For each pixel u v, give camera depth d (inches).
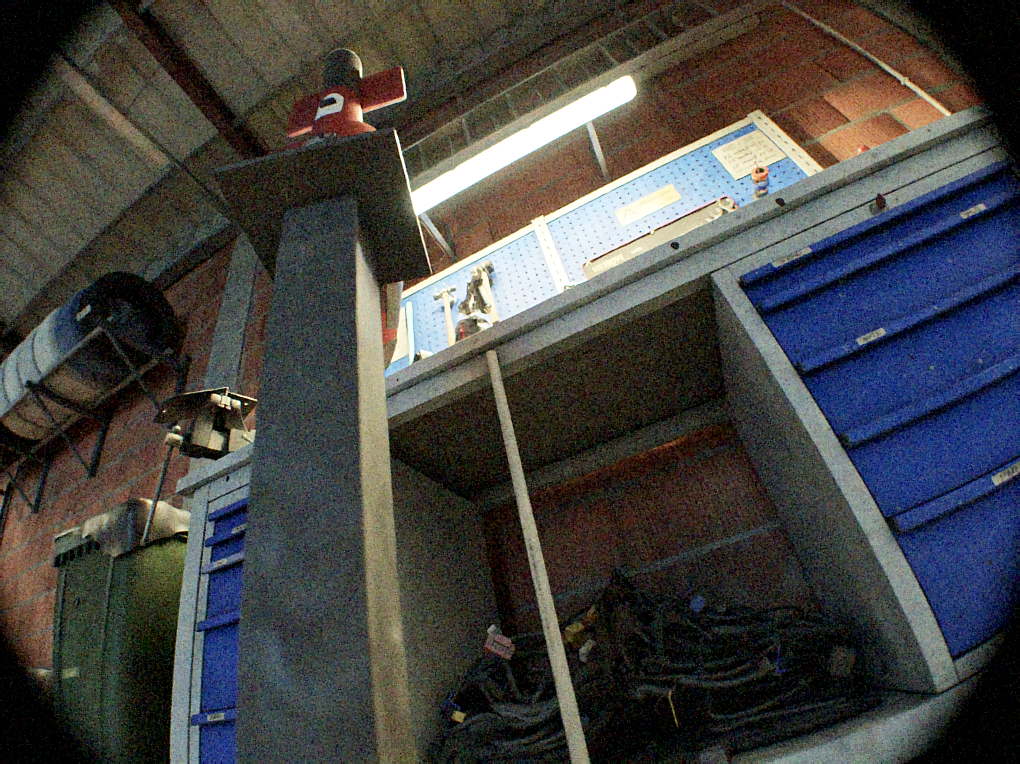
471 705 37.65
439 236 88.03
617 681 31.02
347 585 13.75
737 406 44.26
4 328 189.42
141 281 119.30
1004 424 21.65
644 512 55.67
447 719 33.87
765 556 48.17
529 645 39.44
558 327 37.10
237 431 49.67
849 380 26.47
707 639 31.29
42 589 106.28
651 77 93.57
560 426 51.70
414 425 46.02
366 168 24.30
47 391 112.11
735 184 69.69
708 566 50.51
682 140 81.28
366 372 19.35
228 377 106.35
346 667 12.48
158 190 164.38
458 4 138.85
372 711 11.83
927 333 25.54
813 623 28.68
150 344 116.04
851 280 29.02
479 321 45.82
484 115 106.42
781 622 30.61
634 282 36.00
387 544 17.10
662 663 28.47
